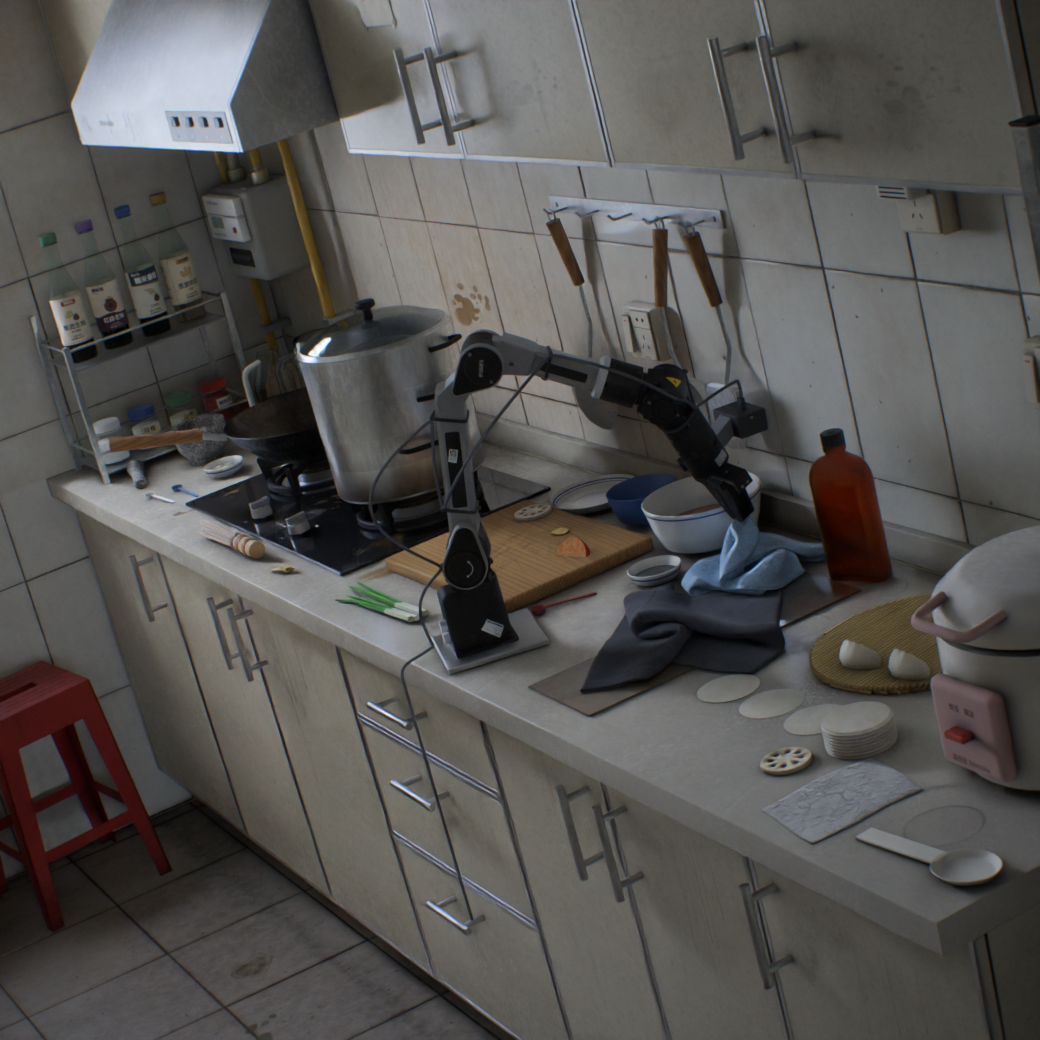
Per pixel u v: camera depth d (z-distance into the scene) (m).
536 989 3.406
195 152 4.794
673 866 2.812
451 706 3.275
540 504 3.684
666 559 3.331
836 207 2.994
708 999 2.868
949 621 2.399
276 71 3.428
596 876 3.039
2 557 4.745
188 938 4.408
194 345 4.870
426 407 3.728
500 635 3.201
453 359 3.772
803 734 2.702
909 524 3.121
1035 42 2.094
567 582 3.367
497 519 3.685
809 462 3.291
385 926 3.954
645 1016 3.072
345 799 3.881
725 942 2.762
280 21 3.416
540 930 3.296
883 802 2.487
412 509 3.844
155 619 4.544
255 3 3.452
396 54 3.115
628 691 2.946
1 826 4.780
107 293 4.578
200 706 4.487
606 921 3.067
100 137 4.006
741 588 3.143
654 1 2.581
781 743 2.696
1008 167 2.150
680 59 2.580
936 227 2.768
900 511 3.129
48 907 4.565
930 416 2.984
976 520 2.979
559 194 3.645
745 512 3.205
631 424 3.721
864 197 2.931
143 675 4.802
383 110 3.321
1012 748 2.380
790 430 3.302
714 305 3.316
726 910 2.726
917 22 2.186
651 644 3.045
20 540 4.758
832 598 3.073
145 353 4.820
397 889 3.816
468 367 3.055
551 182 3.653
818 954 2.557
